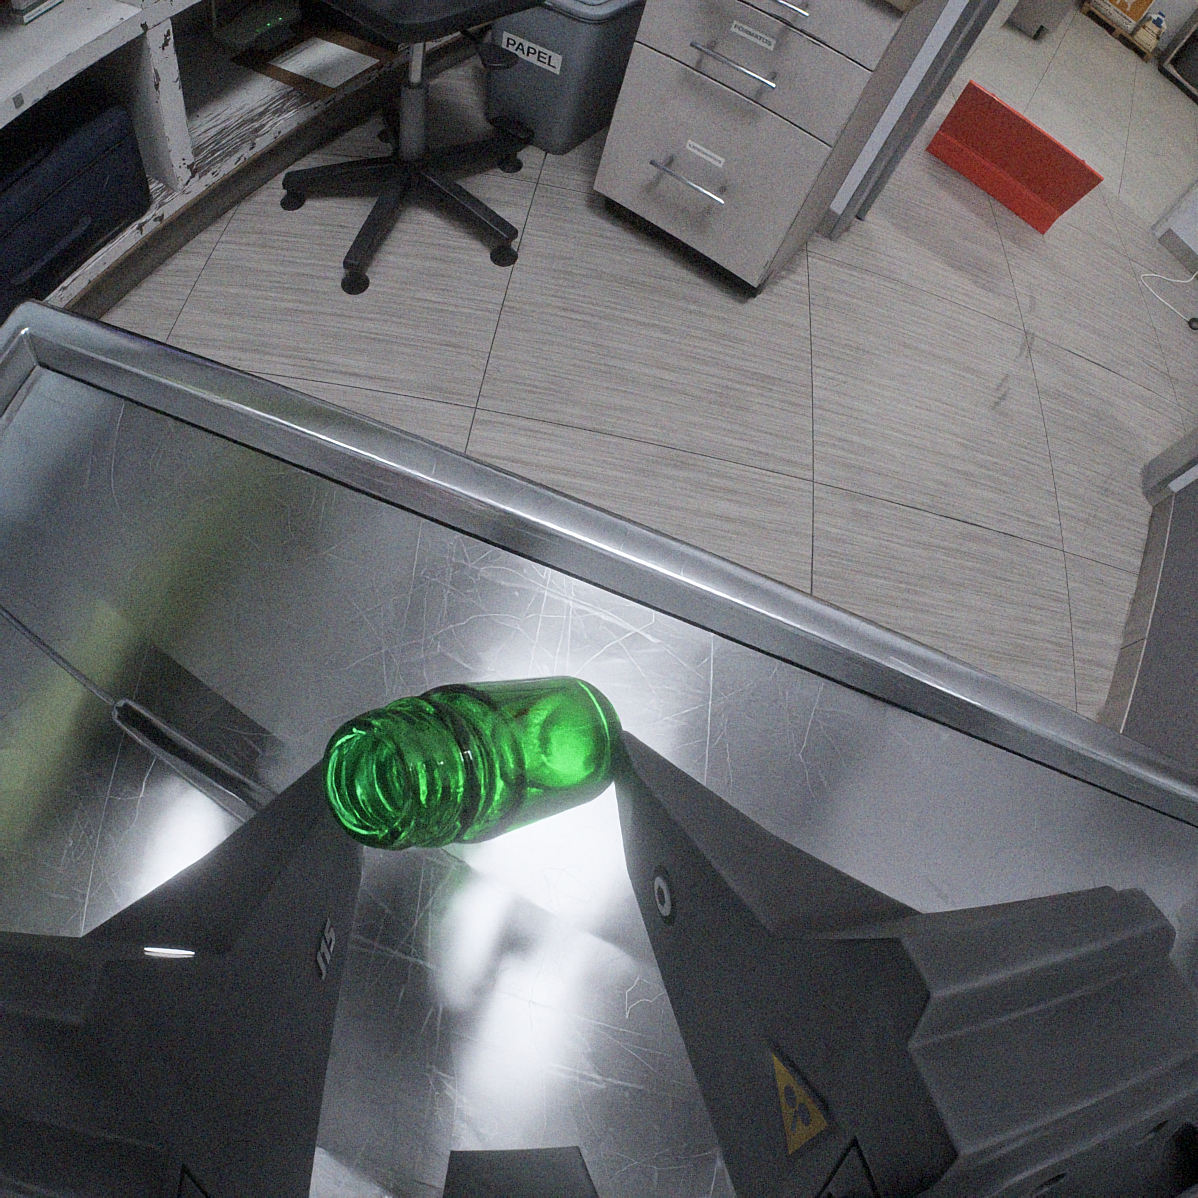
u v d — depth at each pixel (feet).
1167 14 9.785
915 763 0.976
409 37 2.844
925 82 3.973
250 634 0.865
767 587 0.958
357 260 4.251
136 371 0.893
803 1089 0.212
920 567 4.592
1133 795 1.022
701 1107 0.778
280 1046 0.242
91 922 0.710
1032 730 0.976
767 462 4.610
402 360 4.364
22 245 3.062
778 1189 0.229
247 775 0.798
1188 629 4.089
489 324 4.561
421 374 4.356
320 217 4.628
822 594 4.386
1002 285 5.786
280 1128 0.230
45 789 0.746
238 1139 0.194
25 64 2.370
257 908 0.236
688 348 4.786
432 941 0.793
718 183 4.186
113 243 3.685
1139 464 5.455
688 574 0.943
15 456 0.865
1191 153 8.818
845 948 0.194
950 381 5.202
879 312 5.283
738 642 0.986
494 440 4.301
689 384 4.690
